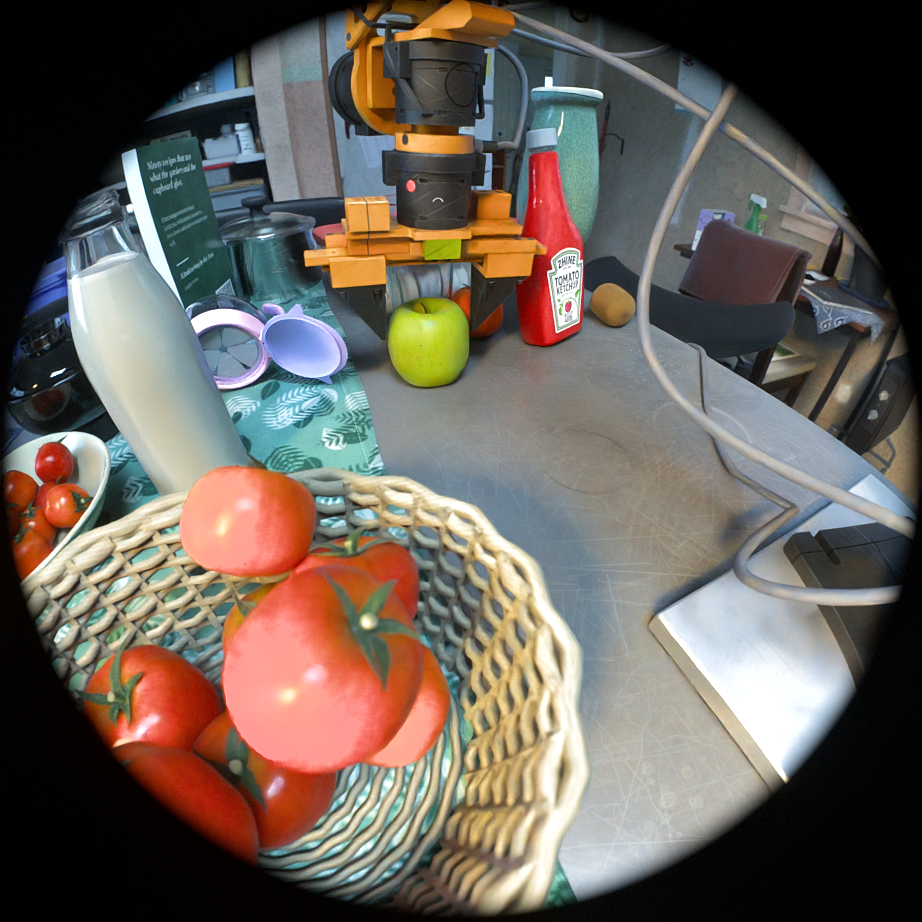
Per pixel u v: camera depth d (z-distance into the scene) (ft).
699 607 0.645
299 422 1.132
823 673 0.538
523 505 0.895
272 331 1.127
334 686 0.284
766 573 0.688
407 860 0.425
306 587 0.338
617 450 1.036
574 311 1.445
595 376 1.320
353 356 1.436
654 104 6.314
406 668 0.334
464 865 0.346
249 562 0.434
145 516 0.532
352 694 0.288
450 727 0.552
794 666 0.555
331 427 1.113
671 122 6.170
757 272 3.650
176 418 0.731
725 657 0.578
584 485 0.941
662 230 0.587
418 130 0.829
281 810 0.367
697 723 0.553
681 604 0.651
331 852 0.436
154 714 0.409
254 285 1.826
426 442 1.065
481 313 1.221
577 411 1.169
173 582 0.573
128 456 1.025
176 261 1.291
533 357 1.421
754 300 3.719
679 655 0.610
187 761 0.302
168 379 0.688
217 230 1.593
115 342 0.604
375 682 0.302
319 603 0.325
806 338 5.363
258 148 4.425
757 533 0.666
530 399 1.218
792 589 0.464
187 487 0.821
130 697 0.427
